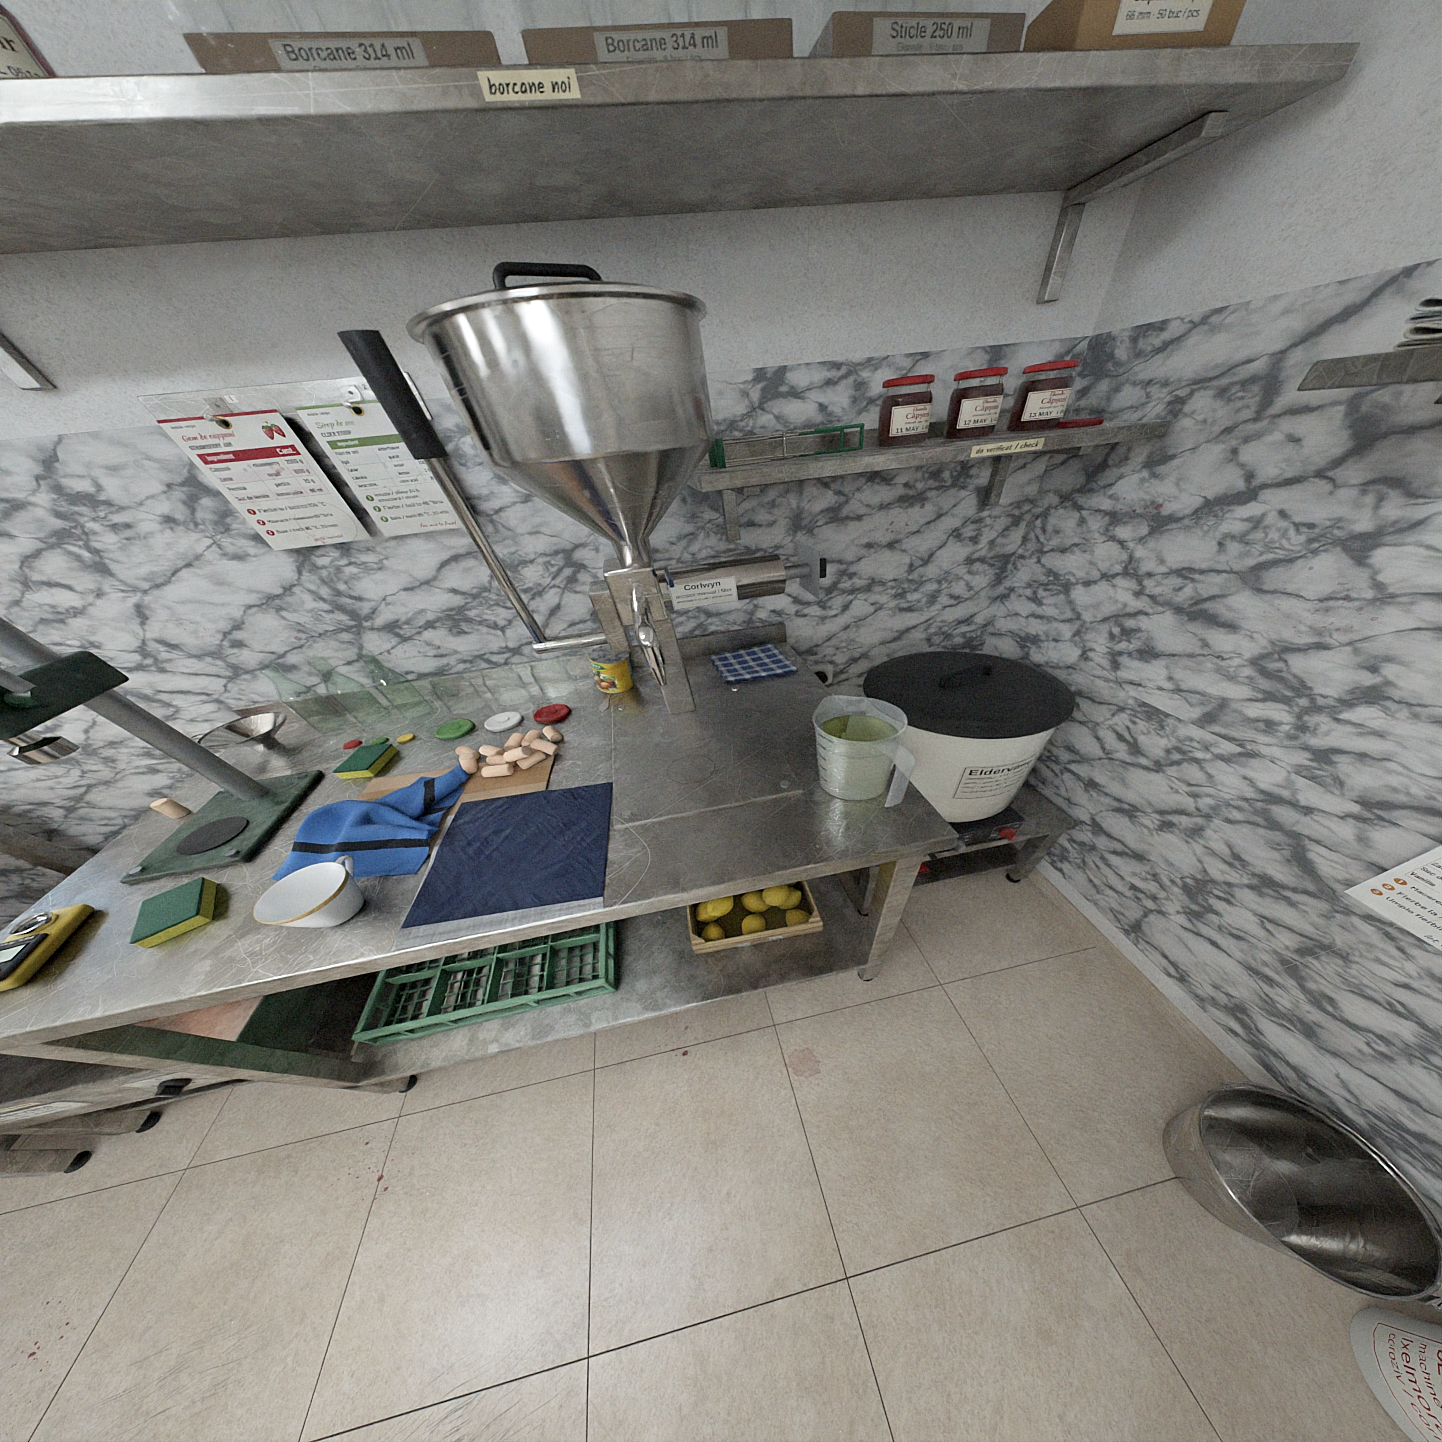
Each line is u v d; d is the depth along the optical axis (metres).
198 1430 0.681
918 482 0.880
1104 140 0.511
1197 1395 0.632
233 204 0.454
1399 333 0.474
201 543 0.725
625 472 0.436
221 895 0.570
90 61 0.435
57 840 1.096
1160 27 0.412
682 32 0.376
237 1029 0.812
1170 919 0.929
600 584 0.630
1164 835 0.889
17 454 0.613
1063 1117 0.887
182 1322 0.771
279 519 0.703
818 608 1.045
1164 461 0.709
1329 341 0.520
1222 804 0.771
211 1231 0.862
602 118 0.390
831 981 1.141
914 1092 0.940
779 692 0.872
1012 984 1.097
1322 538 0.570
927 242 0.640
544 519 0.798
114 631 0.792
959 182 0.571
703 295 0.634
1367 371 0.351
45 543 0.687
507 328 0.342
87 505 0.665
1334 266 0.503
